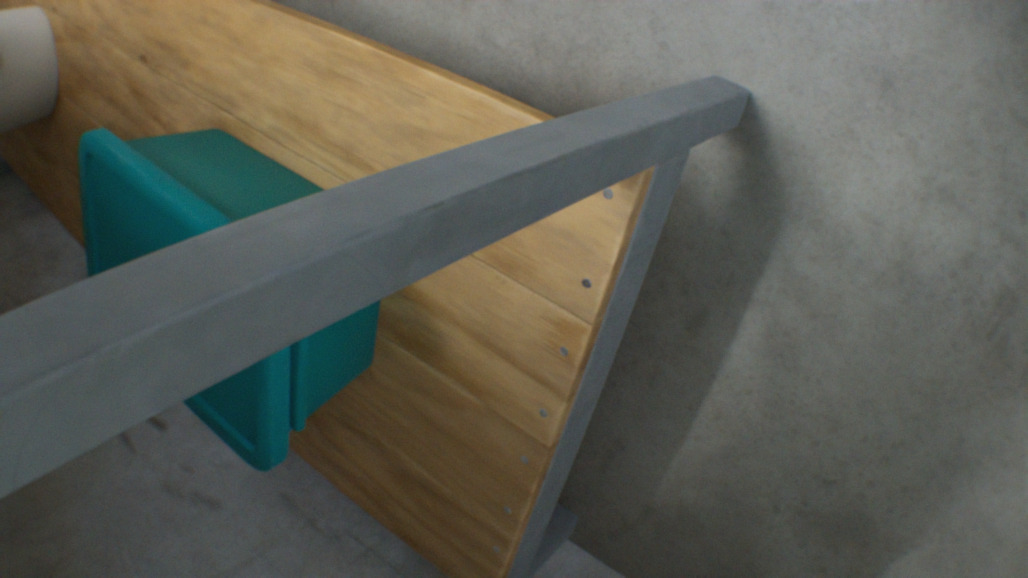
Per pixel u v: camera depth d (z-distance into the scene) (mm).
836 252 643
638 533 901
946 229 573
